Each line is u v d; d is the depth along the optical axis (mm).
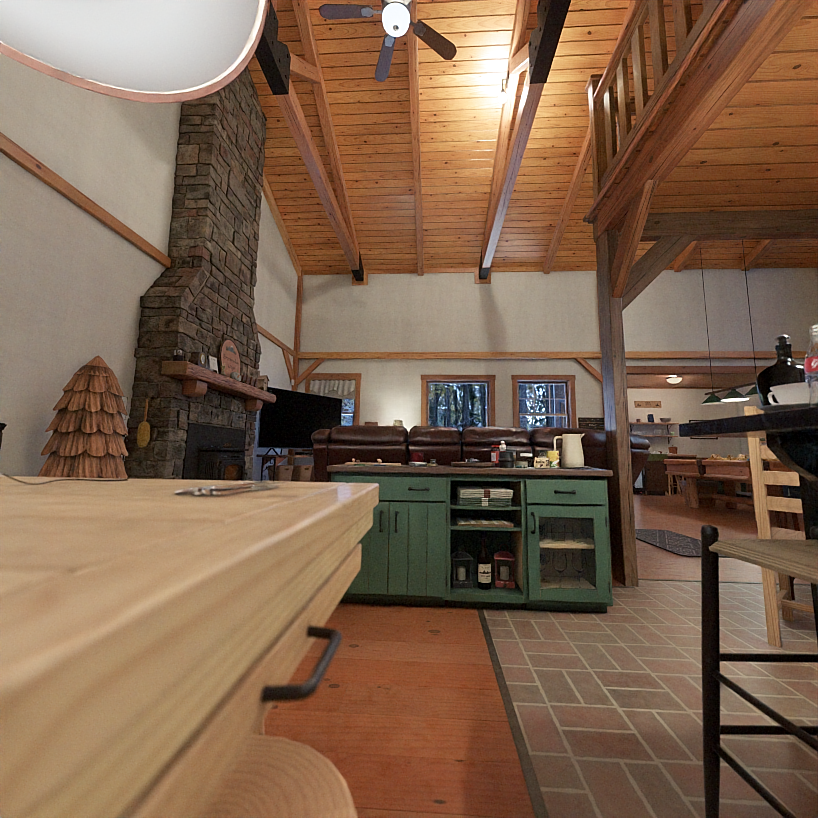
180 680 210
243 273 4789
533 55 3457
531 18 4373
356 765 1036
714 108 1837
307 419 6529
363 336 7619
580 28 4435
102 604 167
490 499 2132
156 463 3422
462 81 4923
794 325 7153
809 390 849
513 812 905
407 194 6323
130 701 160
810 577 695
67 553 249
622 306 2855
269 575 295
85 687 139
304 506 484
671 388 9406
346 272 7791
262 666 302
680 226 2894
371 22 4450
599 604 2016
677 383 8967
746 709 1290
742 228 2865
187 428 3702
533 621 1955
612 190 2688
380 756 1068
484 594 2056
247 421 4901
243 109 4742
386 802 927
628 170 2475
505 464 2173
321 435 2736
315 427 6651
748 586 2541
